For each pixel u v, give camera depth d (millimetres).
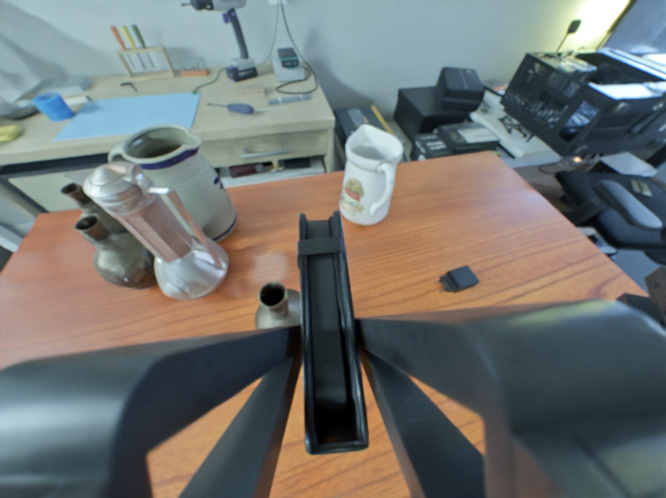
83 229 371
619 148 896
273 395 64
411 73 1253
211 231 509
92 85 926
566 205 1755
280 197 633
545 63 897
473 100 1034
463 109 1071
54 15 834
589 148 871
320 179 679
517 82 1018
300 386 377
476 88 1026
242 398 367
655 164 1804
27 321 432
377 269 505
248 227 571
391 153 486
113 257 398
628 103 737
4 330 422
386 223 582
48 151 675
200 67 1047
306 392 66
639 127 798
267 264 510
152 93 882
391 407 57
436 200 632
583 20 1211
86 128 728
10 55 887
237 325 433
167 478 312
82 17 853
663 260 946
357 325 84
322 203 621
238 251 529
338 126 1186
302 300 79
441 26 1111
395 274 499
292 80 953
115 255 399
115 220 462
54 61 929
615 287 484
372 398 368
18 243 833
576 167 2036
